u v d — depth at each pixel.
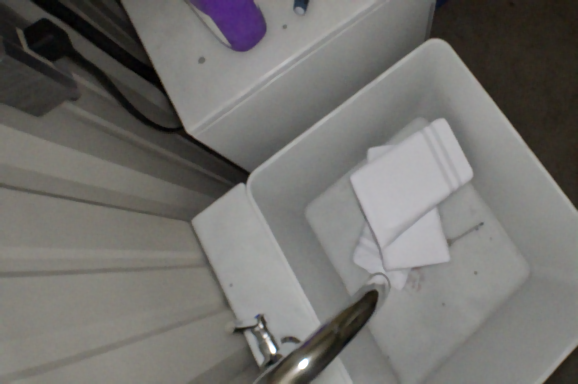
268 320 0.483
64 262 0.316
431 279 0.841
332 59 0.662
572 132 1.532
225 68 0.570
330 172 0.830
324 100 0.769
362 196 0.696
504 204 0.797
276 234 0.584
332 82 0.731
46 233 0.311
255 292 0.541
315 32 0.589
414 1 0.699
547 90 1.588
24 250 0.283
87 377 0.272
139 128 0.601
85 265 0.336
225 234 0.565
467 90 0.679
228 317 0.521
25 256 0.283
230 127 0.607
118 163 0.480
